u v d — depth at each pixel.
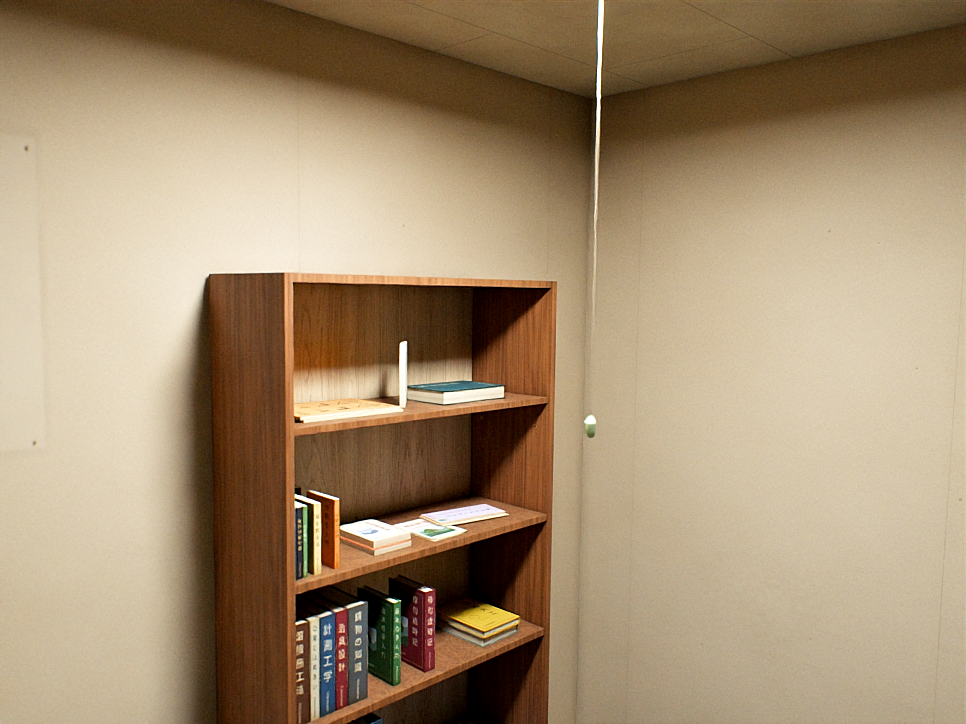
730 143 2.341
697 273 2.439
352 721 1.821
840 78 2.115
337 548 1.715
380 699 1.803
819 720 2.249
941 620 2.016
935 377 1.995
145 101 1.647
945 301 1.970
